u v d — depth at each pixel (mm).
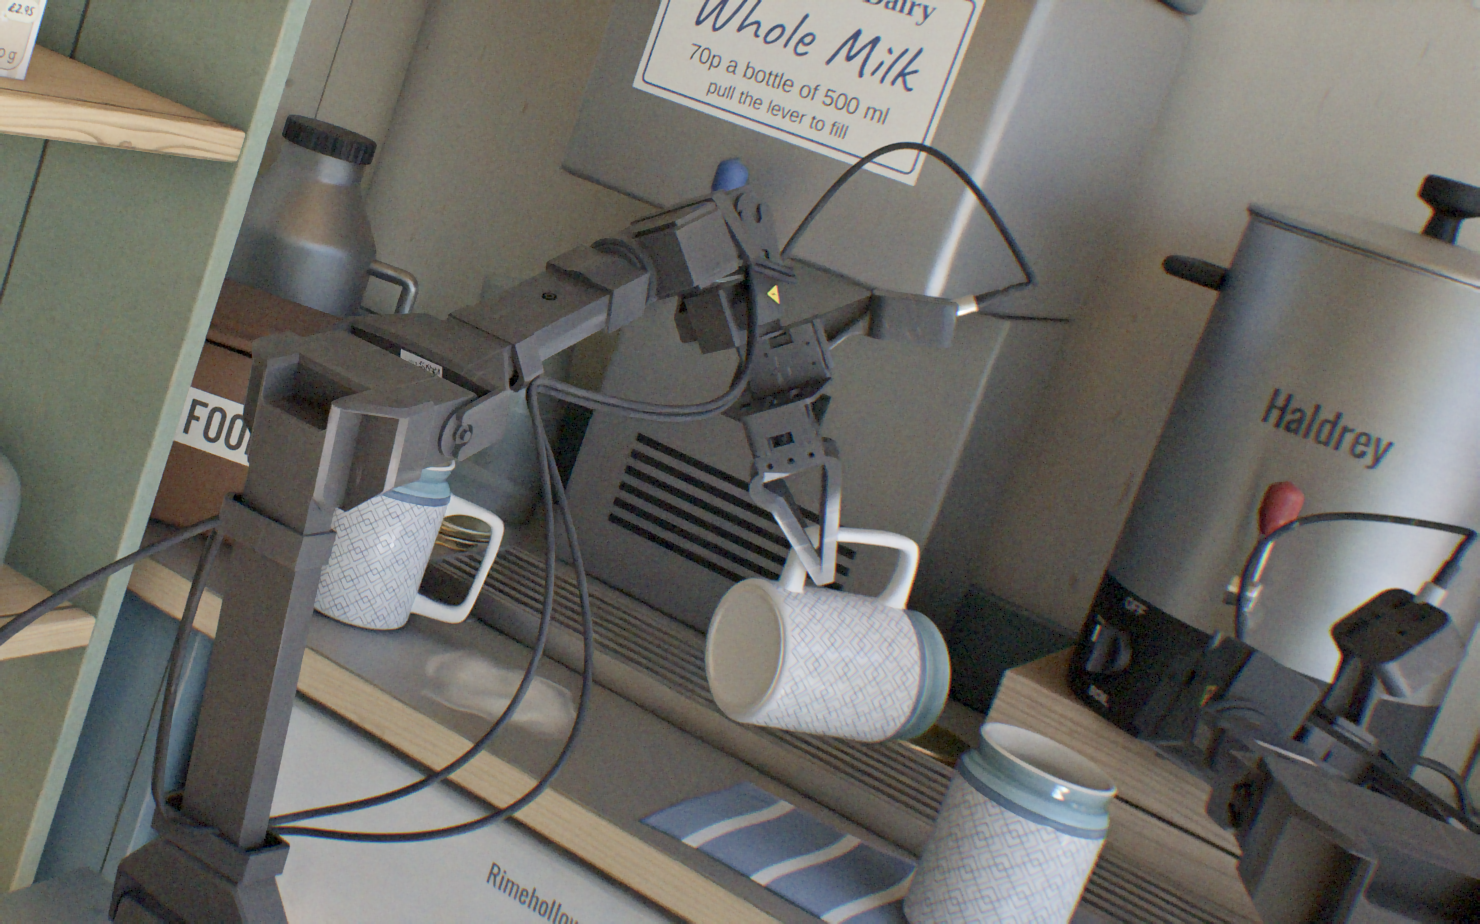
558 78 2014
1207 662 1112
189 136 1350
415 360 1080
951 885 1246
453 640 1515
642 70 1553
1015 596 1776
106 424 1457
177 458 1548
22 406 1498
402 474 1009
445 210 2078
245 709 1056
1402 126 1631
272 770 1070
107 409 1456
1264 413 1407
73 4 1480
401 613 1488
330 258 1783
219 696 1066
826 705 1262
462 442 1041
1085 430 1748
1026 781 1227
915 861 1390
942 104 1434
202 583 1051
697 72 1530
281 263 1778
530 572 1670
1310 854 823
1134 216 1731
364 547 1461
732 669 1289
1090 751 1482
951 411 1622
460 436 1034
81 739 1548
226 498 1037
